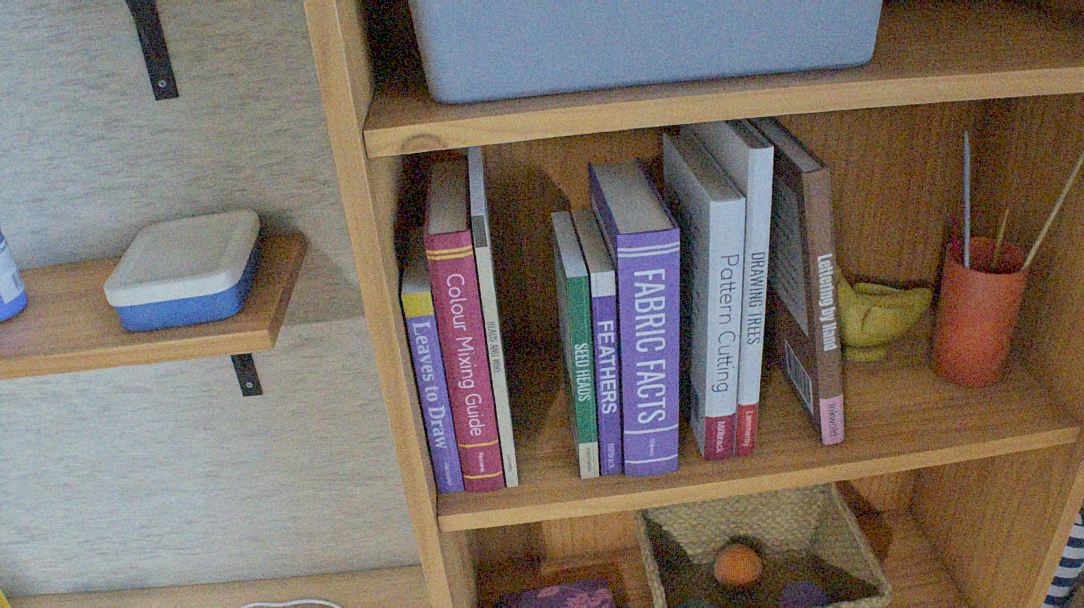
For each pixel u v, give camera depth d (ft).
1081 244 2.168
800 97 1.701
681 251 2.291
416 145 1.694
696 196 2.041
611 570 3.329
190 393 3.023
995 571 2.769
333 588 3.446
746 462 2.271
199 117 2.522
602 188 2.175
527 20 1.662
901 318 2.524
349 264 2.814
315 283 2.839
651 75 1.748
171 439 3.121
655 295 1.983
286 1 2.374
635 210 2.039
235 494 3.277
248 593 3.449
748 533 3.248
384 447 3.209
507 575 3.355
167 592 3.477
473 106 1.746
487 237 1.901
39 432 3.063
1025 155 2.378
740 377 2.168
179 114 2.511
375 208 1.758
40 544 3.351
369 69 1.885
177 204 2.657
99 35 2.368
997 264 2.443
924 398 2.426
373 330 1.856
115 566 3.439
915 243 2.809
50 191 2.595
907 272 2.865
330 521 3.381
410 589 3.414
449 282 1.940
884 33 2.045
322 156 2.619
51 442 3.090
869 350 2.621
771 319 2.570
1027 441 2.245
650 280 1.962
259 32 2.411
